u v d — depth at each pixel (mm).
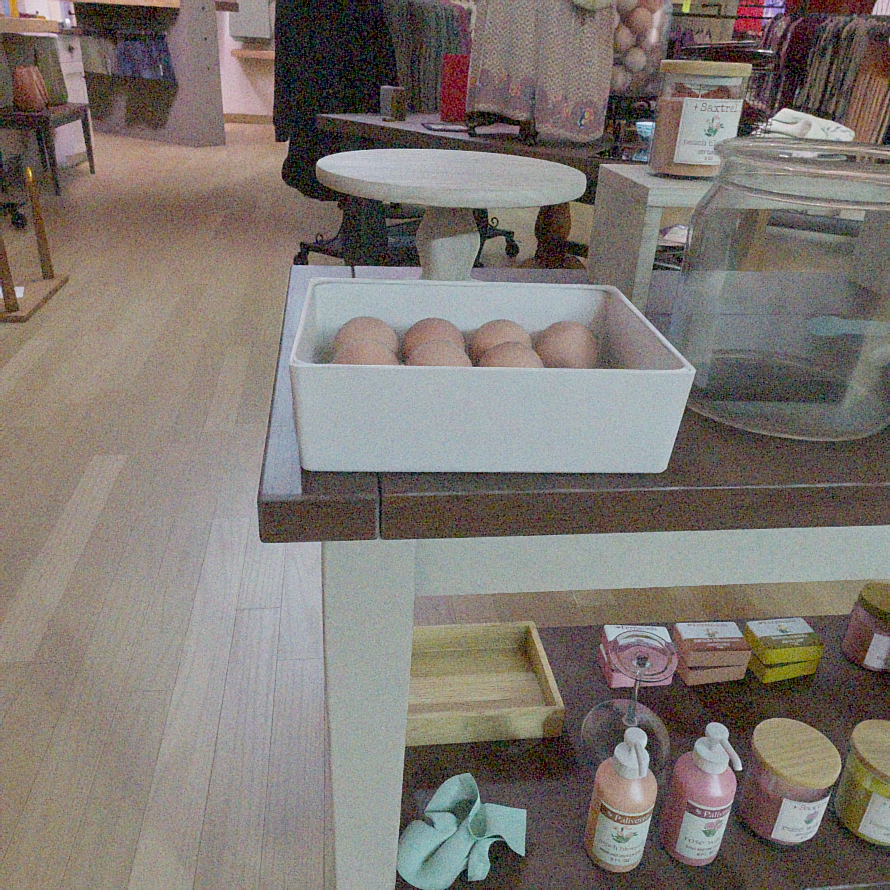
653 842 883
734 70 781
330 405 488
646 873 849
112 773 1195
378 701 620
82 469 1993
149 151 6908
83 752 1227
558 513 516
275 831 1121
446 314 663
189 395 2421
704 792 815
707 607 1618
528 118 2267
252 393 2457
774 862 869
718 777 820
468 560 596
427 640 1119
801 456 568
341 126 2746
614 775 816
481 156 855
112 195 5107
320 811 1153
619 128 2429
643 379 494
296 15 3096
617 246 871
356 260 2972
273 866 1075
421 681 1074
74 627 1476
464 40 3391
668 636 1100
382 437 502
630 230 833
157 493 1908
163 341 2821
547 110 2205
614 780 813
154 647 1438
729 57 2259
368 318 616
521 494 506
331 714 621
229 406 2365
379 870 717
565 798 928
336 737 633
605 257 909
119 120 7694
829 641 1200
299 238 4321
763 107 2461
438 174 729
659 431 514
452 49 3326
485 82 2285
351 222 2933
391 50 3015
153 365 2619
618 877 844
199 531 1773
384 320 661
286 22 3130
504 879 835
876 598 1127
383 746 644
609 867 845
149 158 6558
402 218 4911
